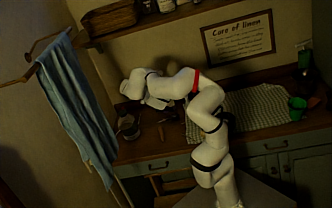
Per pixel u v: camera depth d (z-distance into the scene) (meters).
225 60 1.788
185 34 1.727
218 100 1.035
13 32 1.155
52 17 1.489
